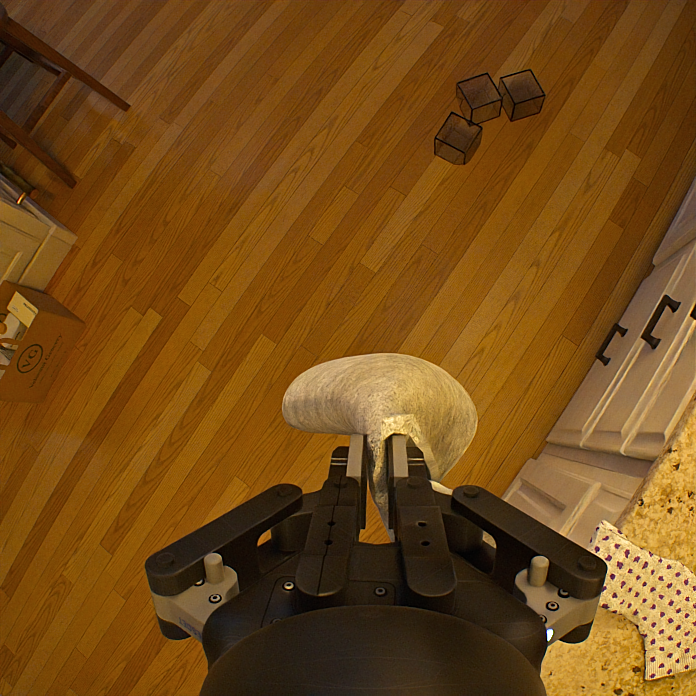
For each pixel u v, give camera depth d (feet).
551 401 4.707
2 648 5.171
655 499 1.727
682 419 1.794
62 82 4.770
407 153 5.178
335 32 5.475
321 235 5.196
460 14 5.301
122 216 5.548
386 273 5.061
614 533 1.670
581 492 2.535
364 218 5.157
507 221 4.959
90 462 5.260
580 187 4.897
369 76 5.345
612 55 5.008
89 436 5.295
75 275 5.548
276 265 5.223
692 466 1.719
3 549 5.302
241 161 5.421
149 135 5.634
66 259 5.592
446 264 4.991
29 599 5.188
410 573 0.422
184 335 5.272
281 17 5.601
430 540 0.477
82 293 5.506
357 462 0.659
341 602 0.412
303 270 5.178
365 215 5.159
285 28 5.572
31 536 5.267
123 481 5.183
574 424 3.545
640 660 1.654
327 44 5.467
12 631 5.176
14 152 5.929
